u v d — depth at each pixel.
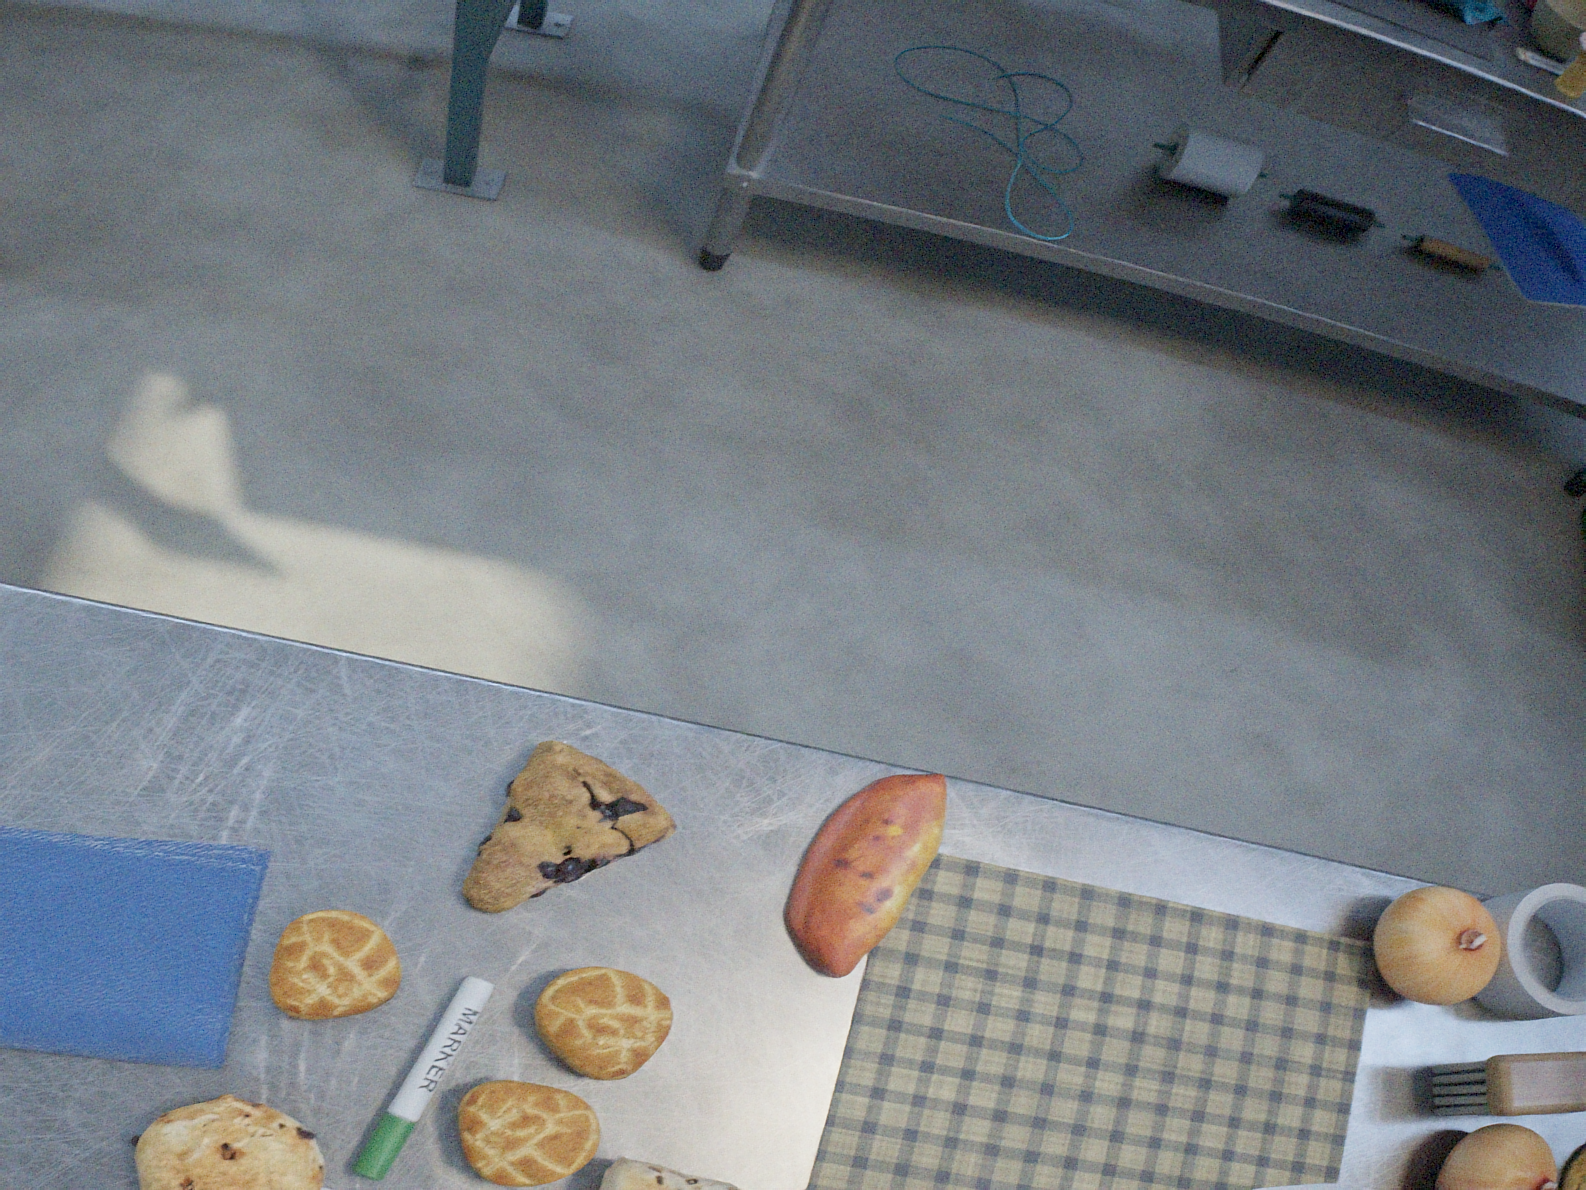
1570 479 1.941
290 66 2.103
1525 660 1.825
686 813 0.825
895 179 1.752
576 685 1.756
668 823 0.803
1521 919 0.769
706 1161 0.758
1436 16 1.204
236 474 1.841
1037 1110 0.770
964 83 1.827
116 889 0.791
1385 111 1.301
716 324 1.951
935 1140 0.763
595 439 1.877
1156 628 1.814
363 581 1.794
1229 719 1.773
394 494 1.838
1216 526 1.873
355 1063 0.771
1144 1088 0.776
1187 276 1.721
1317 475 1.912
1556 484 1.936
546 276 1.969
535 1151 0.724
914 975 0.795
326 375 1.898
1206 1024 0.790
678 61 2.137
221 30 2.130
